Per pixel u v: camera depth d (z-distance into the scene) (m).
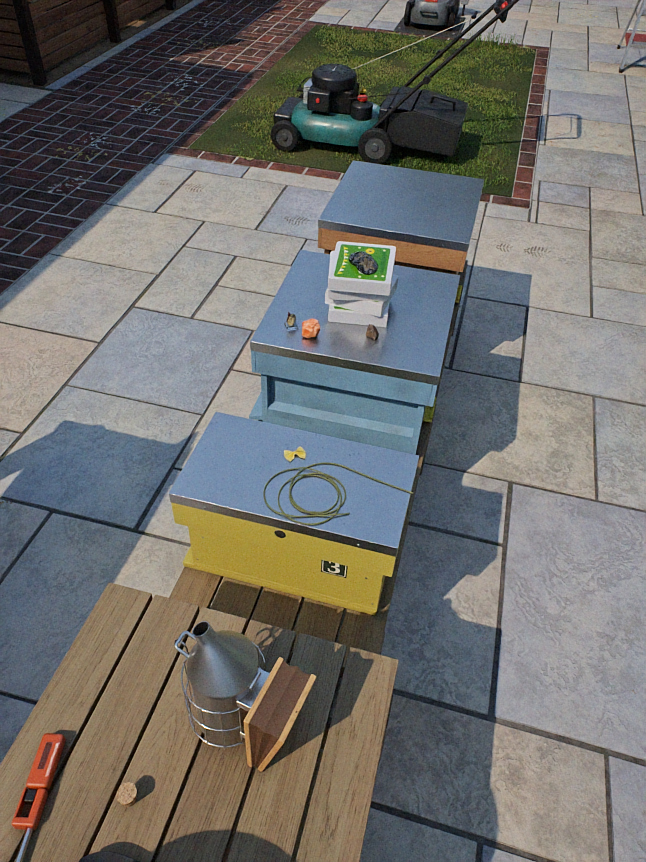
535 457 2.423
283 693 1.006
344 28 6.287
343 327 1.838
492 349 2.874
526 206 3.844
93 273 3.183
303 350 1.758
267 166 4.115
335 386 1.811
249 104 4.830
